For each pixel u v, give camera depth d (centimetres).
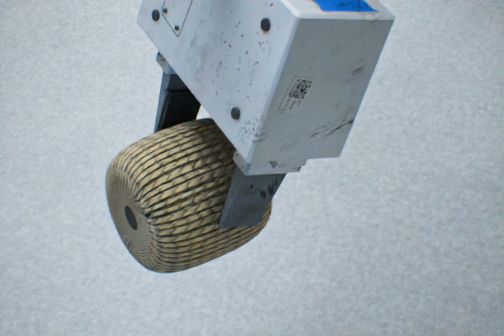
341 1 59.2
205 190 66.3
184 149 66.9
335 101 61.2
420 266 93.2
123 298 96.3
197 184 66.1
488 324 88.6
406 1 114.2
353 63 60.2
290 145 61.5
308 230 97.6
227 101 62.0
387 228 96.3
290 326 91.6
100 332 94.4
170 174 65.8
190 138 67.5
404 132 102.9
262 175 64.5
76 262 99.7
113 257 99.3
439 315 89.9
